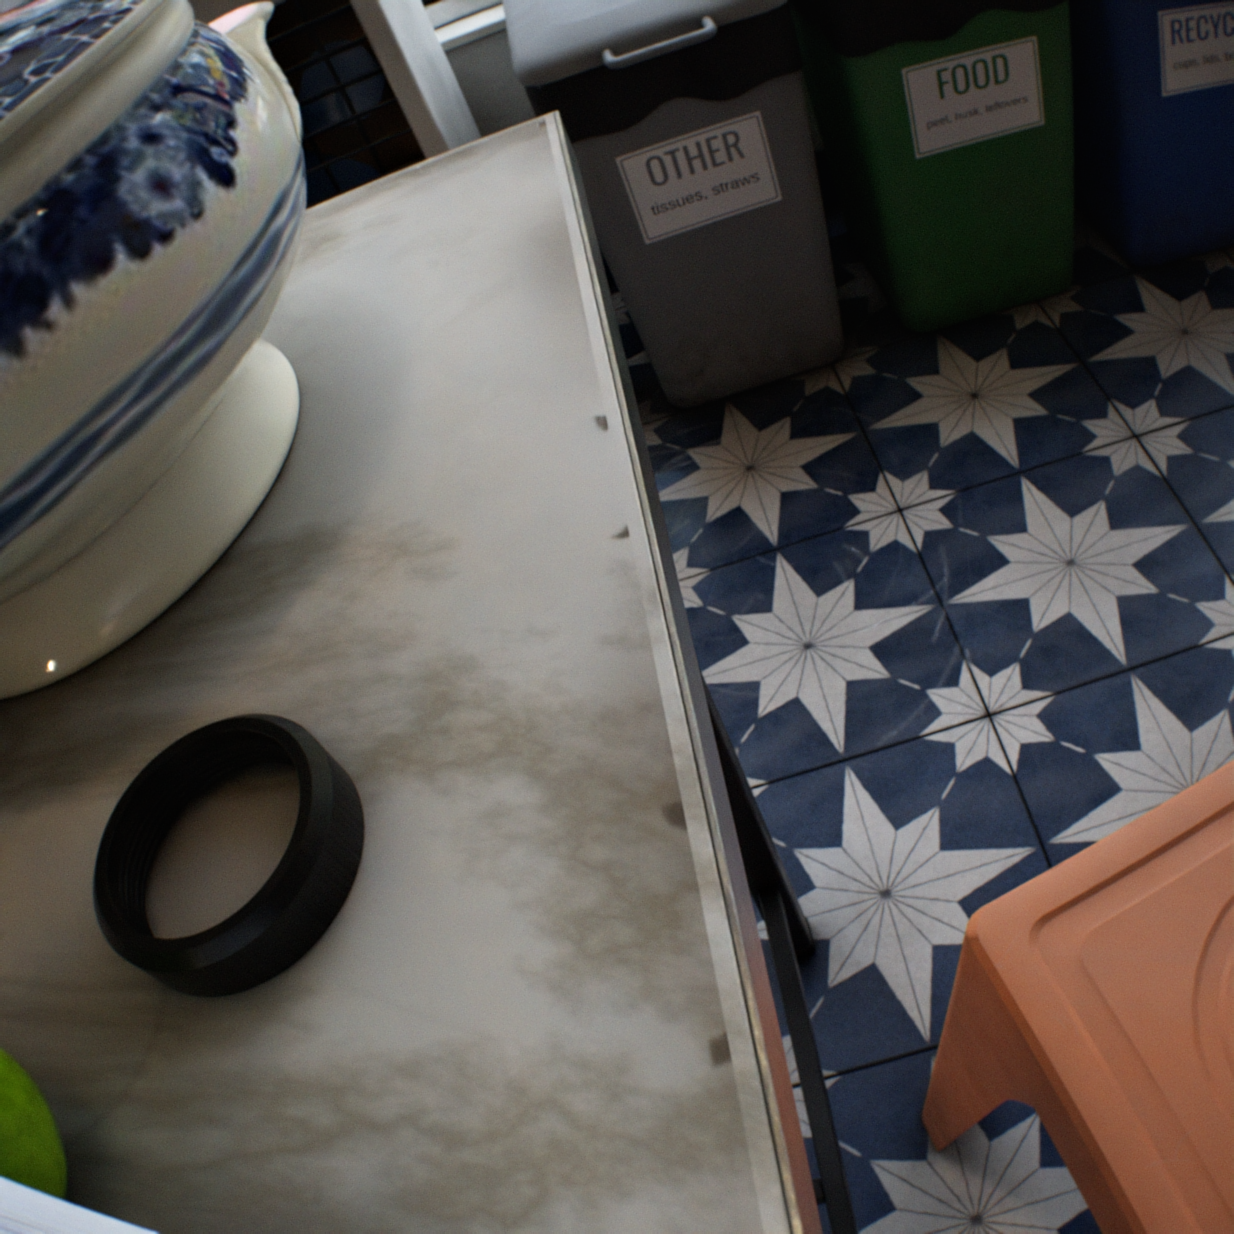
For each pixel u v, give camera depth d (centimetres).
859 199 136.4
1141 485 113.5
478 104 147.6
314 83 120.2
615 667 23.1
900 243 128.8
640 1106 17.1
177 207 22.2
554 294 33.3
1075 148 137.5
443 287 35.8
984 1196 75.9
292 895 20.2
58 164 20.2
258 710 25.8
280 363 34.6
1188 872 43.9
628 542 25.3
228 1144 18.7
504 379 31.2
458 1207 16.8
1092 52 116.9
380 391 32.9
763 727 110.1
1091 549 110.5
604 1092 17.4
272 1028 20.1
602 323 31.5
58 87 19.5
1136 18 105.8
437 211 39.9
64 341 20.6
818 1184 67.5
